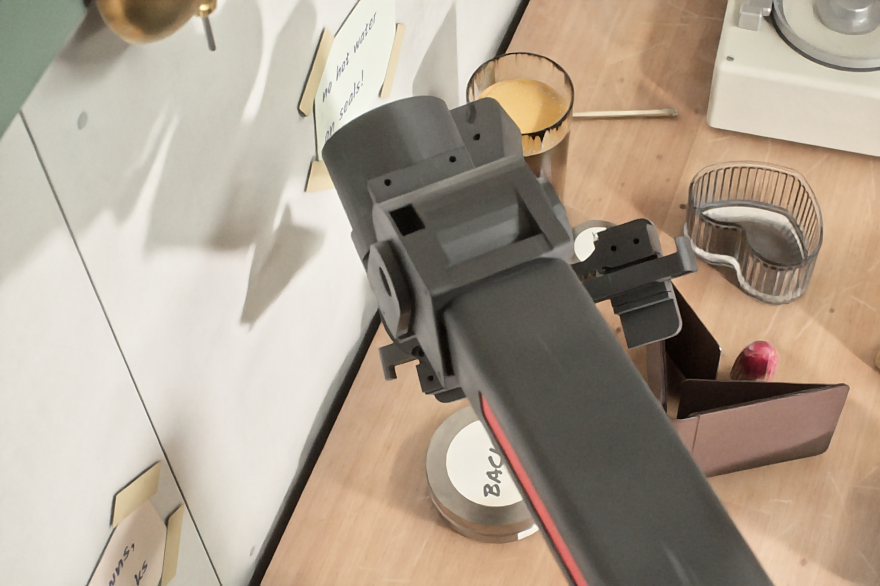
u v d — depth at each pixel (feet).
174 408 2.545
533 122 3.325
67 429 2.181
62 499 2.229
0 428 1.989
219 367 2.692
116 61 2.009
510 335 1.848
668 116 3.765
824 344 3.403
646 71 3.844
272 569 3.182
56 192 1.957
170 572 2.727
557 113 3.335
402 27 3.119
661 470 1.704
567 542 1.699
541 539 3.189
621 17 3.944
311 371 3.213
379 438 3.333
